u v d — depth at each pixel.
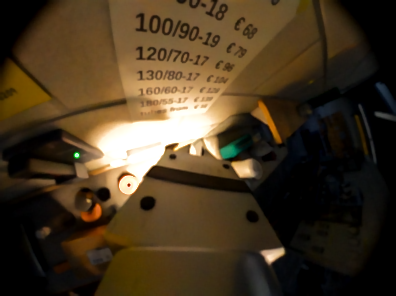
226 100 0.284
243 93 0.283
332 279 1.898
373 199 0.813
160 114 0.220
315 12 0.059
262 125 0.913
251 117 0.638
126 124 0.203
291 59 0.169
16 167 0.067
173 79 0.139
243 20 0.076
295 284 2.100
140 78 0.114
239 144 0.641
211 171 0.071
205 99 0.232
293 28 0.089
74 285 0.223
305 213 1.648
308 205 1.716
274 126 0.343
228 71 0.160
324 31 0.088
